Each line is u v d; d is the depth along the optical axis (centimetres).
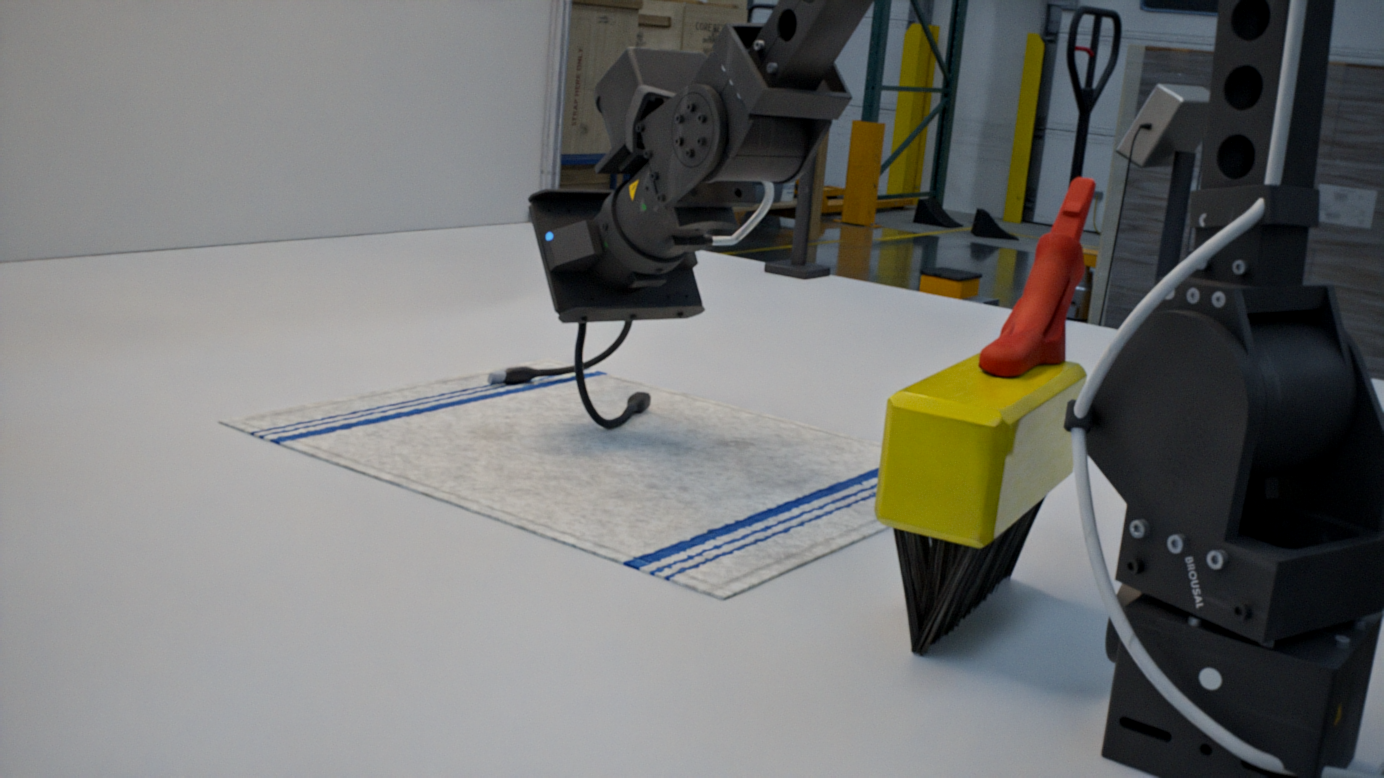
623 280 99.1
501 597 74.1
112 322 125.5
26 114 145.8
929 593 71.4
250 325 129.0
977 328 158.5
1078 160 497.6
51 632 65.5
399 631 69.0
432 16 186.3
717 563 81.0
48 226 150.1
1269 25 58.5
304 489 87.6
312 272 156.3
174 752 56.2
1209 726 58.8
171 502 83.3
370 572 75.8
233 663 64.1
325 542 79.4
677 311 102.0
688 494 92.5
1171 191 274.0
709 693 65.5
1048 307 79.0
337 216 180.4
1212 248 58.2
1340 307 409.4
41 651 63.6
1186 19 921.4
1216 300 59.1
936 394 69.6
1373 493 61.5
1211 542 58.8
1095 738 64.4
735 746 60.8
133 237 158.2
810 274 180.6
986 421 67.4
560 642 69.4
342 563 76.7
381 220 186.3
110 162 154.3
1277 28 58.2
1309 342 61.0
